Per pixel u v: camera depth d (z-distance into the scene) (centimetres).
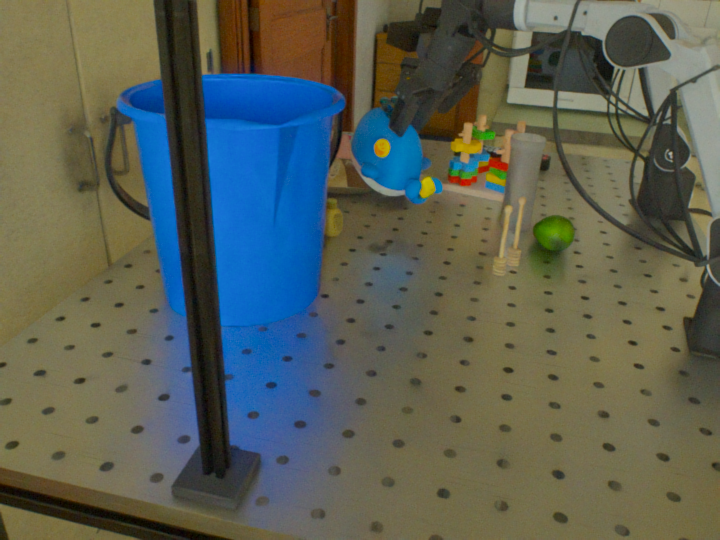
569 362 74.7
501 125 176.3
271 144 67.2
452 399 67.7
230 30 248.5
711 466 60.0
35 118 92.3
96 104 104.8
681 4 204.0
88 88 102.3
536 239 106.8
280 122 89.1
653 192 75.2
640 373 73.2
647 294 90.6
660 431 64.3
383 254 100.1
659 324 83.2
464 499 55.4
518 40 185.0
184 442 61.8
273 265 76.3
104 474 56.5
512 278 93.6
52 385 67.4
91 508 59.4
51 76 94.1
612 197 127.0
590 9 75.6
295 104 87.0
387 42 96.1
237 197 70.4
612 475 58.5
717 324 75.8
